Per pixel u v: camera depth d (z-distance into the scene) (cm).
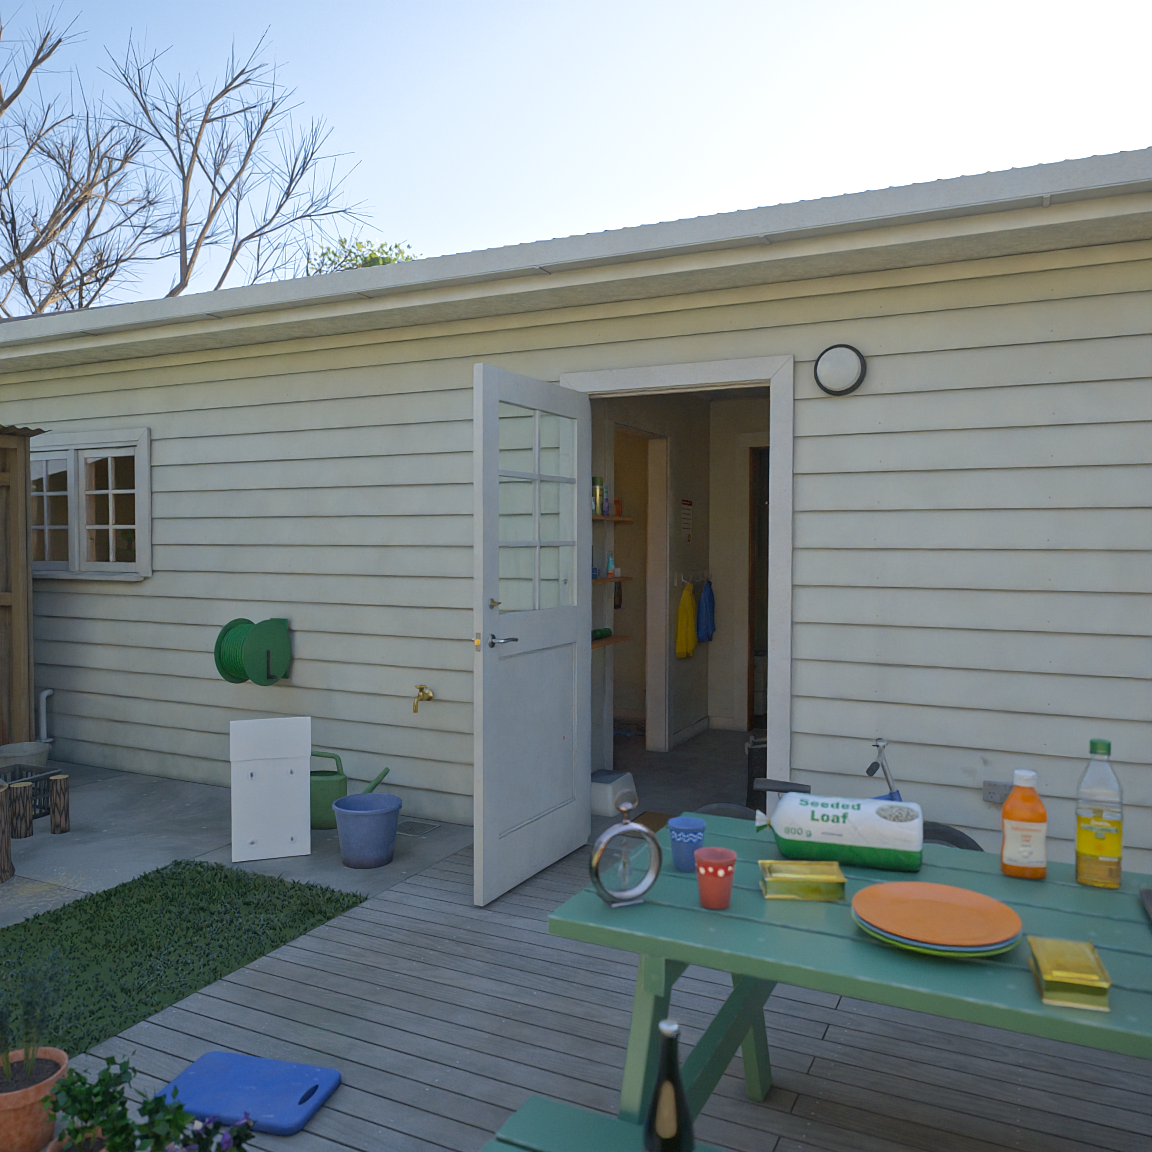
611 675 536.2
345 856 401.1
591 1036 265.3
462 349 454.5
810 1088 240.4
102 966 307.9
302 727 413.0
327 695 497.5
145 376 549.8
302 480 500.1
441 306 426.4
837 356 369.2
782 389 385.6
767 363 388.0
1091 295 338.4
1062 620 345.3
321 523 496.1
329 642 495.7
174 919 344.6
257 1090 234.1
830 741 383.8
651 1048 165.1
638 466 718.9
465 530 456.9
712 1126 224.8
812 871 178.9
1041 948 145.9
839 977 145.9
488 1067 249.7
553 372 433.4
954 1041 263.1
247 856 407.7
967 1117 228.5
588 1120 156.4
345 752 493.4
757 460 810.7
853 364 367.7
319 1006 282.3
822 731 384.1
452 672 463.1
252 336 490.6
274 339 497.9
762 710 732.3
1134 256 330.8
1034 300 346.1
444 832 449.2
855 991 144.9
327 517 494.6
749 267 364.1
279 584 509.6
